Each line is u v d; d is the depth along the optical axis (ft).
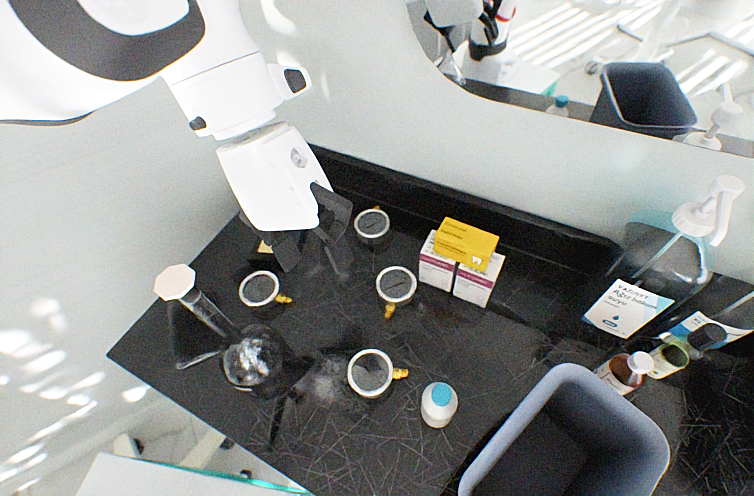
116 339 3.372
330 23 1.764
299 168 1.178
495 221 2.163
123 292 3.032
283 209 1.250
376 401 1.812
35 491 4.208
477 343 1.947
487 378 1.843
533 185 1.931
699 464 1.590
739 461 1.587
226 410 1.829
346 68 1.921
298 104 2.302
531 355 1.895
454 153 2.016
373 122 2.122
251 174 1.202
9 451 3.720
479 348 1.931
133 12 0.756
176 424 4.529
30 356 3.011
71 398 3.630
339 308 2.109
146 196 2.546
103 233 2.577
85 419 3.987
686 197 1.598
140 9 0.766
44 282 2.612
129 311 3.212
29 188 2.146
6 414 3.335
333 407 1.808
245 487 2.067
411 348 1.953
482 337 1.964
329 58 1.923
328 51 1.892
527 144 1.764
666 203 1.662
